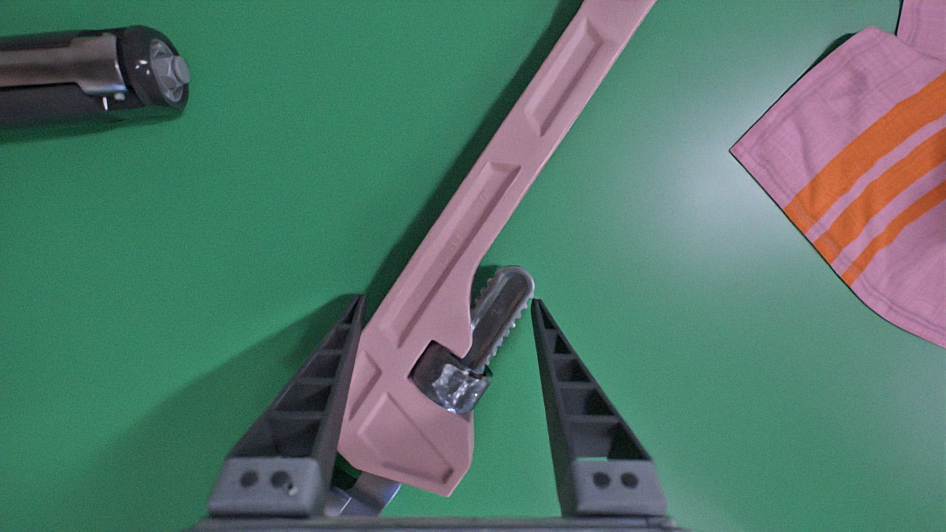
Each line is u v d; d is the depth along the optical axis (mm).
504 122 188
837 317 219
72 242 202
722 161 211
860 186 213
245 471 127
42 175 199
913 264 214
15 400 207
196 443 212
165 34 196
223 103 200
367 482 197
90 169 200
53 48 165
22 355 205
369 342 191
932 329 221
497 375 215
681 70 206
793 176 212
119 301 205
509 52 203
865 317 220
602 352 216
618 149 208
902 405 225
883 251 216
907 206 213
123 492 213
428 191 207
